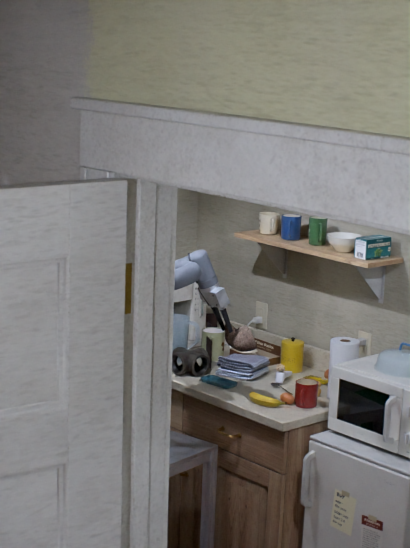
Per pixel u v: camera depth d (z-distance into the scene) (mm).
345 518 4174
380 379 4109
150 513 2178
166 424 2173
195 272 4247
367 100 1558
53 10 2090
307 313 4950
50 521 1994
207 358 4761
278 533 4344
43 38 2123
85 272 1936
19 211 1836
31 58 2160
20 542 1962
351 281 4741
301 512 4403
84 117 2020
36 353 1917
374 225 1573
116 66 1965
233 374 4738
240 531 4511
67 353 1943
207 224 5375
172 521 4832
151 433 2145
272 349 4992
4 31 2223
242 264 5225
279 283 5059
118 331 2000
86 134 2021
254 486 4428
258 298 5169
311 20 1618
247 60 1724
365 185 1555
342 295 4787
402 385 4045
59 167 2124
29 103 2179
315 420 4339
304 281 4944
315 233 4684
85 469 2007
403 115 1514
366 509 4091
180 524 4793
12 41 2204
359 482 4105
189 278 4237
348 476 4143
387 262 4457
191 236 5419
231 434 4489
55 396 1956
